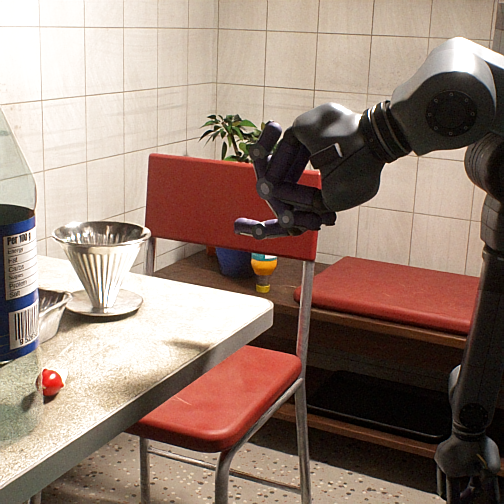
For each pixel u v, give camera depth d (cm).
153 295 110.5
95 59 194.1
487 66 82.6
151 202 169.6
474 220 218.8
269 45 233.7
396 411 217.3
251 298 110.7
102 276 100.4
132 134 212.1
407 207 226.1
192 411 135.9
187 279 219.4
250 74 238.3
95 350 91.9
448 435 205.8
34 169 180.9
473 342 137.6
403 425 209.9
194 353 92.0
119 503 195.6
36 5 173.9
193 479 206.9
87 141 196.0
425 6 212.4
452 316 186.9
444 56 81.6
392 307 192.2
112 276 100.9
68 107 188.0
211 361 94.3
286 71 233.2
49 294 96.7
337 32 224.2
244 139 223.4
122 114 206.9
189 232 166.8
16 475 66.9
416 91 79.2
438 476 156.5
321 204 86.3
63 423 75.4
